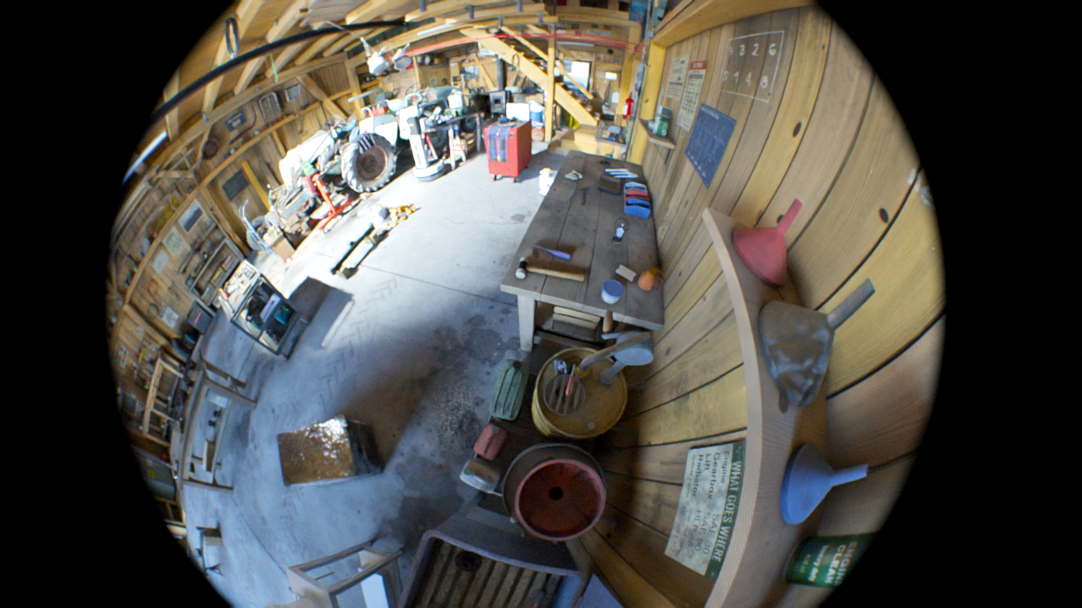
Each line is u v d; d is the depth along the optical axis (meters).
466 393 1.576
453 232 2.578
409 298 2.049
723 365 0.449
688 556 0.226
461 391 1.583
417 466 1.257
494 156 2.819
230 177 1.711
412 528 0.986
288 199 2.440
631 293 0.997
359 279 2.205
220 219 1.786
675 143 0.993
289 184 2.818
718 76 0.415
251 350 1.616
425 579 0.426
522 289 1.010
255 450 0.992
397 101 3.058
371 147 2.870
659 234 1.198
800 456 0.096
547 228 1.248
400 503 1.084
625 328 1.138
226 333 1.704
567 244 1.174
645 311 0.942
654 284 1.028
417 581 0.364
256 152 2.107
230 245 2.060
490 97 5.644
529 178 3.337
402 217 2.762
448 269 2.245
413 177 3.594
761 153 0.322
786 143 0.218
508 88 5.694
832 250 0.151
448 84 5.467
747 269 0.265
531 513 0.529
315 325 1.864
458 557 0.499
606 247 1.166
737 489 0.233
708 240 0.638
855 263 0.101
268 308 1.424
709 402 0.458
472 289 2.100
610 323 0.744
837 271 0.142
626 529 0.528
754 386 0.173
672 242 0.982
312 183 2.258
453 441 1.378
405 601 0.273
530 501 0.560
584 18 1.955
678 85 0.837
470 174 3.483
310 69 2.040
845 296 0.124
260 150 2.186
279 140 2.511
